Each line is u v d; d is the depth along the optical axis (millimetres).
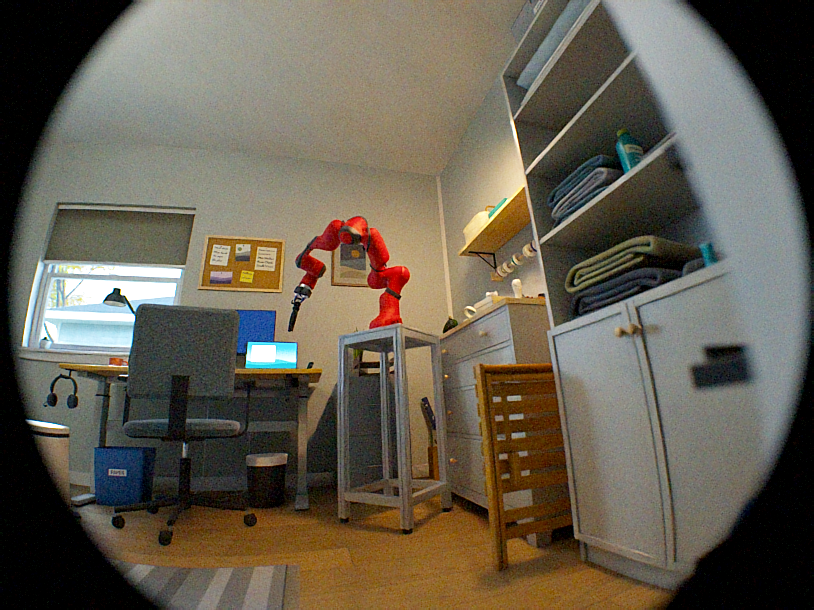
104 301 1973
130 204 2607
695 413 681
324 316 2763
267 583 905
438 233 3314
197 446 2233
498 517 1015
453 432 1858
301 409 2118
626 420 858
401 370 1545
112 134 2605
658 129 1127
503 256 2301
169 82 2245
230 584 879
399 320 1850
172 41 1952
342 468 1591
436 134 2983
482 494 1504
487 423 1091
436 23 2039
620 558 840
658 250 877
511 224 2039
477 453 1566
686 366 712
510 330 1355
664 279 838
